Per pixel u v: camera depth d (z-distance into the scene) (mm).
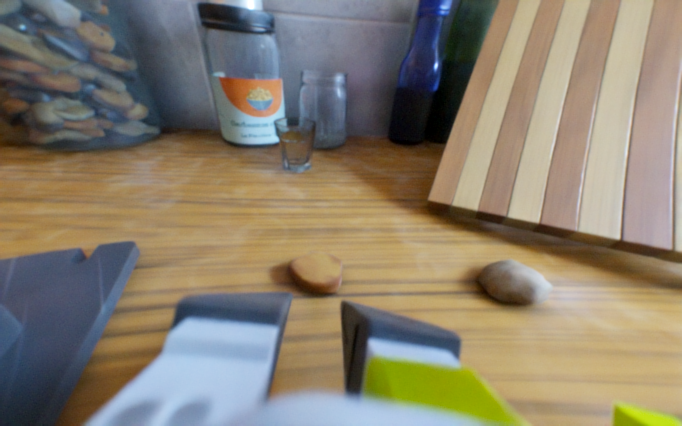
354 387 76
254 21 323
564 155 237
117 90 345
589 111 250
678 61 250
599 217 208
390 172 344
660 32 268
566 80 271
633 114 239
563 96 264
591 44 283
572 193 221
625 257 218
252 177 306
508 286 165
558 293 179
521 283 164
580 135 242
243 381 53
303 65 434
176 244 198
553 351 144
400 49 436
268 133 390
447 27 429
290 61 430
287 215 240
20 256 170
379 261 193
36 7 283
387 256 199
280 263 185
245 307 68
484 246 217
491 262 201
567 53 286
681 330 165
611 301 178
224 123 382
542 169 236
